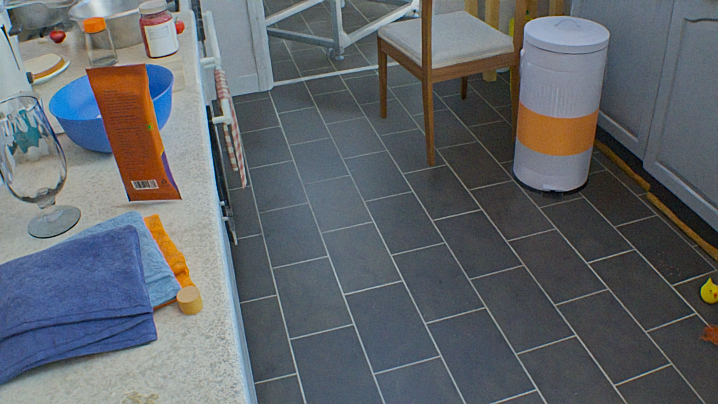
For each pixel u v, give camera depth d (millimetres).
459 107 2964
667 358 1620
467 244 2105
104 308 580
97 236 648
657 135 2038
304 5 4167
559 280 1924
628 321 1752
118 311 581
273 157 2668
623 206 2227
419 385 1621
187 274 656
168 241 693
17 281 602
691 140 1873
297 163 2614
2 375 535
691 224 2033
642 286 1869
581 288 1886
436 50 2364
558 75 2051
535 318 1796
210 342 589
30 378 552
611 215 2186
